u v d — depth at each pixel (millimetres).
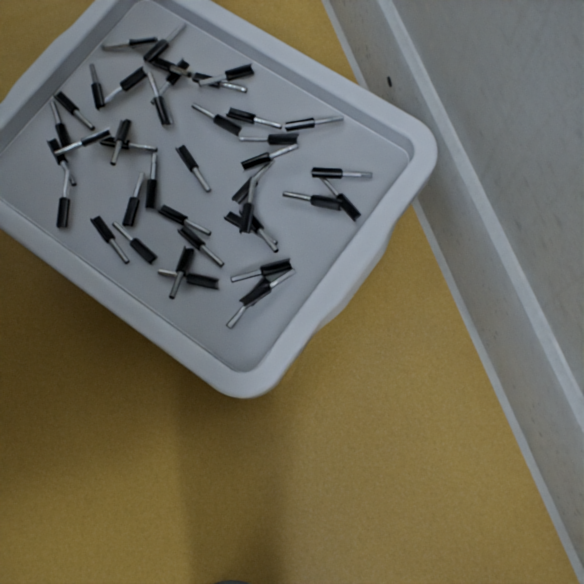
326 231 612
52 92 672
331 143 637
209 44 678
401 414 760
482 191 648
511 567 706
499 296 661
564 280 541
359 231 582
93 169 653
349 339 790
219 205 633
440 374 769
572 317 551
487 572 707
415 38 687
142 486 761
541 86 469
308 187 628
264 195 632
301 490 746
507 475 732
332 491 743
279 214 624
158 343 568
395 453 749
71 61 670
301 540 731
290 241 615
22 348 820
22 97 650
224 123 639
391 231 594
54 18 958
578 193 470
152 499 756
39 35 952
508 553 710
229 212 618
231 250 618
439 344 779
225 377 555
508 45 495
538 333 609
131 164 653
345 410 767
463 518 724
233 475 756
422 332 785
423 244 816
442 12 595
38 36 952
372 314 796
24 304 837
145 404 788
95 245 626
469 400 758
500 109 547
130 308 579
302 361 787
